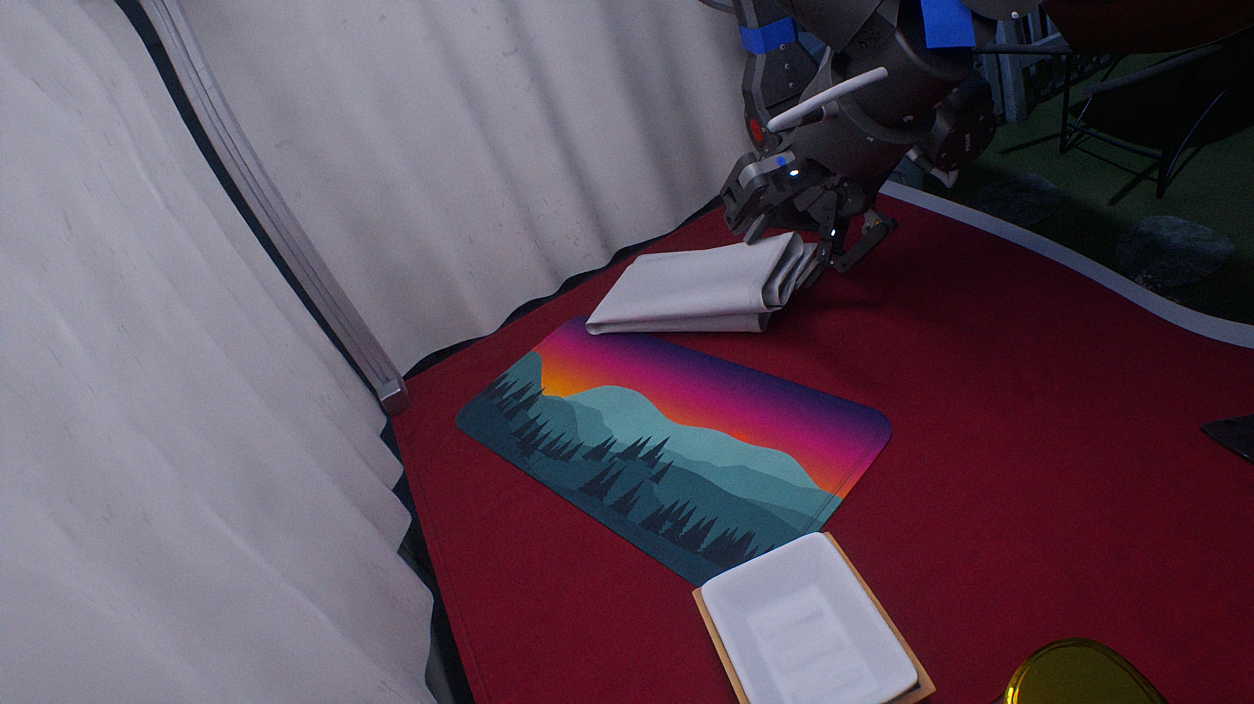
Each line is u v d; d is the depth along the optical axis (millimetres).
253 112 660
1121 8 1683
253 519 359
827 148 411
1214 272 1557
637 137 828
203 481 324
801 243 656
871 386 567
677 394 639
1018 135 2429
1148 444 420
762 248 655
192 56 561
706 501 529
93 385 236
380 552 492
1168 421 425
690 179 899
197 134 1028
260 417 406
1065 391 490
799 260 656
